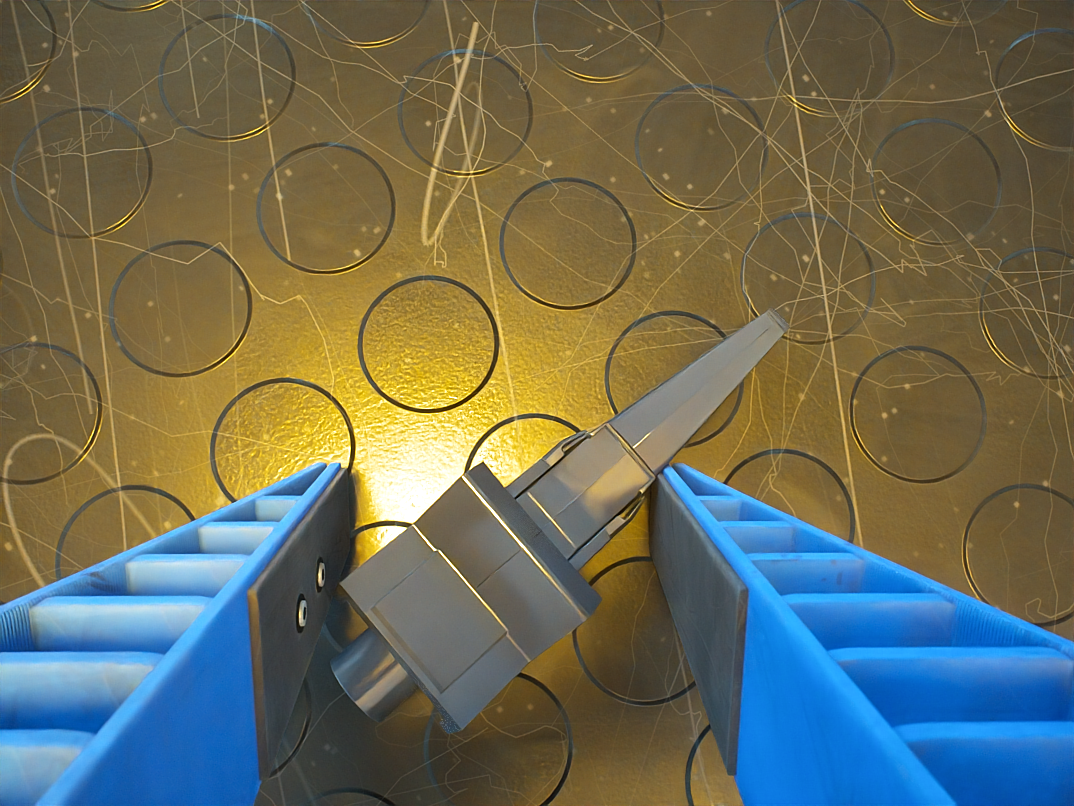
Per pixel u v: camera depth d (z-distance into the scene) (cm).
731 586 9.9
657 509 14.5
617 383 16.4
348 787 15.2
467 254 16.6
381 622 12.4
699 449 16.3
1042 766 6.5
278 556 10.5
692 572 11.9
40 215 16.4
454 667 12.6
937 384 16.6
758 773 9.2
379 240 16.6
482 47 17.2
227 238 16.5
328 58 17.1
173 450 15.9
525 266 16.6
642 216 16.9
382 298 16.5
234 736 8.9
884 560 10.1
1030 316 16.8
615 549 16.0
